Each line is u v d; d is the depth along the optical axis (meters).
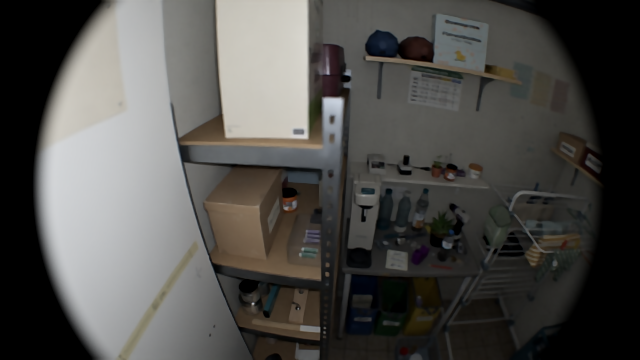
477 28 0.910
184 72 0.582
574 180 1.163
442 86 1.218
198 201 0.731
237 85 0.498
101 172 0.315
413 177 1.335
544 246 0.925
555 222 0.983
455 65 1.026
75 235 0.263
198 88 0.662
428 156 1.428
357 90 1.309
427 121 1.330
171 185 0.513
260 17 0.424
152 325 0.424
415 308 1.556
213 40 0.686
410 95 1.272
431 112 1.302
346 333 1.794
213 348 0.685
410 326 1.646
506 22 0.965
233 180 0.785
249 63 0.473
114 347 0.307
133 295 0.381
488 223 1.199
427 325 1.610
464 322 1.605
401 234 1.552
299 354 1.151
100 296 0.300
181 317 0.536
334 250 0.634
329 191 0.982
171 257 0.515
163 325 0.461
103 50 0.270
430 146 1.397
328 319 0.798
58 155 0.230
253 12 0.419
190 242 0.597
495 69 0.939
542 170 1.326
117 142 0.344
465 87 1.197
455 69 0.938
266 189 0.738
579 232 0.950
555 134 1.193
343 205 1.647
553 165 1.291
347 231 1.587
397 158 1.464
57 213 0.232
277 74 0.480
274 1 0.406
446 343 1.625
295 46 0.450
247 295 0.915
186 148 0.553
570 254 0.796
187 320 0.561
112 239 0.341
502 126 1.255
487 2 0.939
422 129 1.357
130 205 0.388
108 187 0.332
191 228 0.602
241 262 0.746
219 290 0.755
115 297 0.334
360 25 1.135
